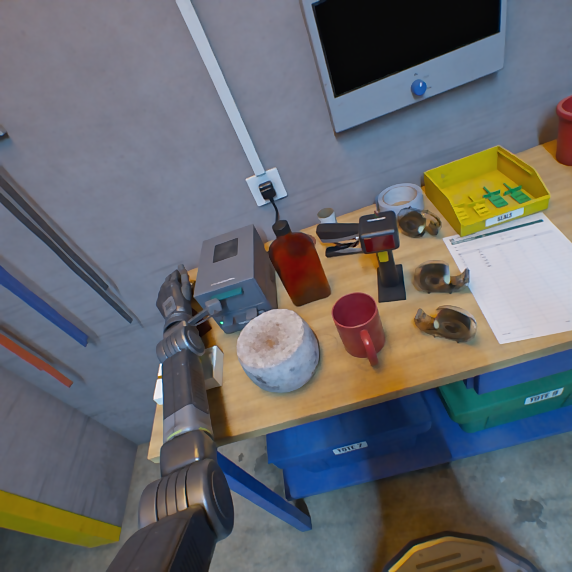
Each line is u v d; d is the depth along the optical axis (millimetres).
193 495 403
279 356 594
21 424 1257
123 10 631
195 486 409
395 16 646
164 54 684
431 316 660
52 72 682
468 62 715
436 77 728
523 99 822
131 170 833
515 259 682
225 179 876
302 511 1331
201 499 399
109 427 1639
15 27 627
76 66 680
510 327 591
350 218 957
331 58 682
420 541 959
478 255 720
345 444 1002
